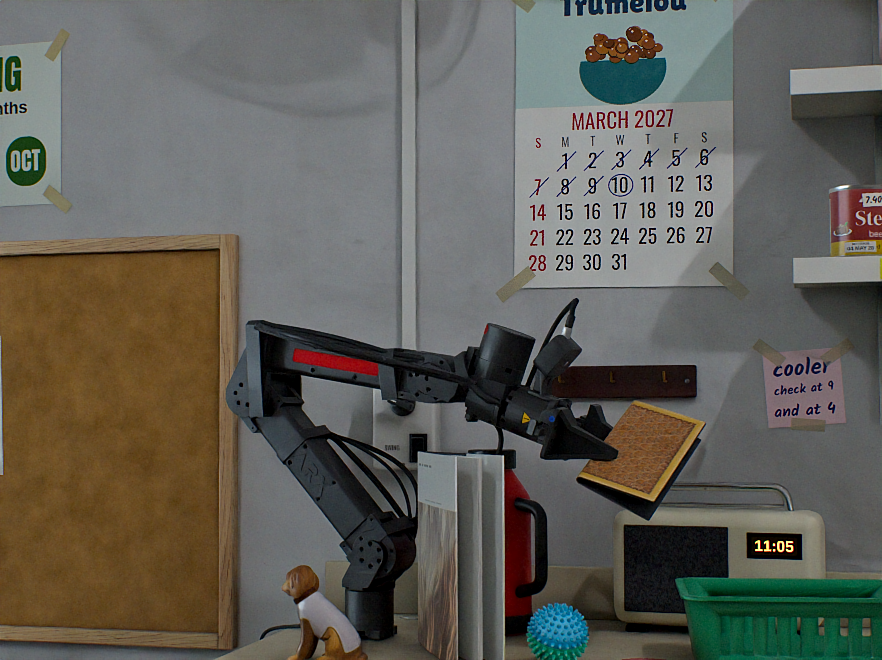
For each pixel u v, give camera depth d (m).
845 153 1.949
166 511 2.142
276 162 2.143
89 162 2.216
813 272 1.725
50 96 2.235
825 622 1.533
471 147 2.073
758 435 1.958
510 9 2.070
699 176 1.991
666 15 2.013
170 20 2.195
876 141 1.927
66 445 2.186
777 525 1.793
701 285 1.983
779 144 1.971
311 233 2.124
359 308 2.101
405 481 2.072
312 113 2.133
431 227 2.082
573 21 2.044
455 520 1.591
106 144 2.210
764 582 1.702
